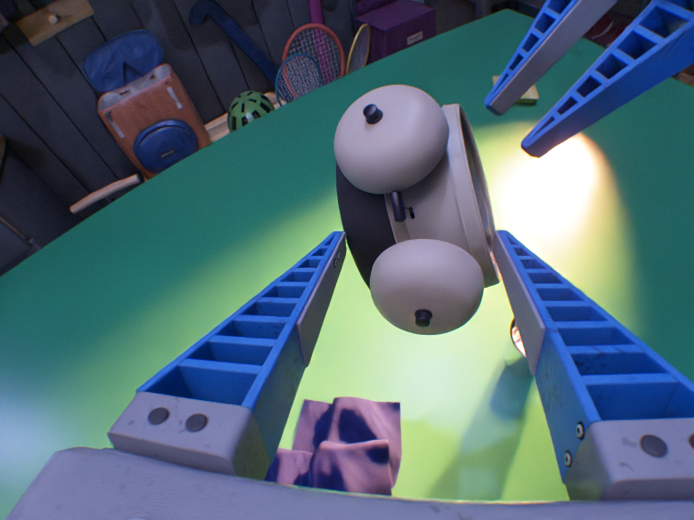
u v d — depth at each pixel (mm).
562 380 75
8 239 922
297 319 102
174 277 621
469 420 420
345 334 510
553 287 105
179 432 67
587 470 59
